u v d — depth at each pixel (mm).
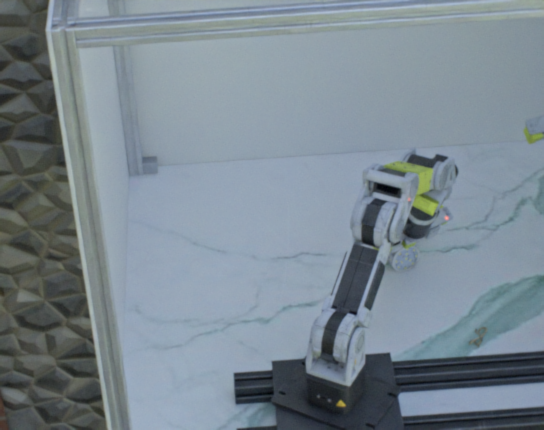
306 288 2753
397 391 2444
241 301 2731
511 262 2787
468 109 3052
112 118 2752
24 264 3335
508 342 2609
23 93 3063
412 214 2629
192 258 2840
